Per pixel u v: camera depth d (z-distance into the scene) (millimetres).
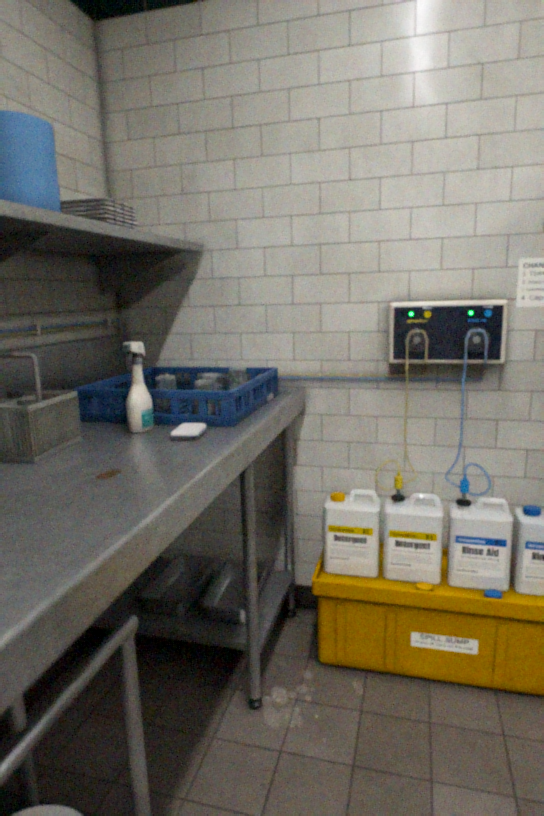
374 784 1370
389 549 1751
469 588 1712
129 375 1876
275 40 1747
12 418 1179
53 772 1431
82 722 1600
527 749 1459
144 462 1181
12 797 1198
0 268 1499
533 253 1681
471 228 1712
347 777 1392
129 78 1898
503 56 1592
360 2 1660
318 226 1835
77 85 1807
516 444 1814
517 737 1500
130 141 1945
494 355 1681
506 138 1635
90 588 675
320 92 1745
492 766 1411
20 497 989
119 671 928
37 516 898
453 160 1685
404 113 1693
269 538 2134
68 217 1180
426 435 1887
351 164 1766
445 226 1731
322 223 1829
